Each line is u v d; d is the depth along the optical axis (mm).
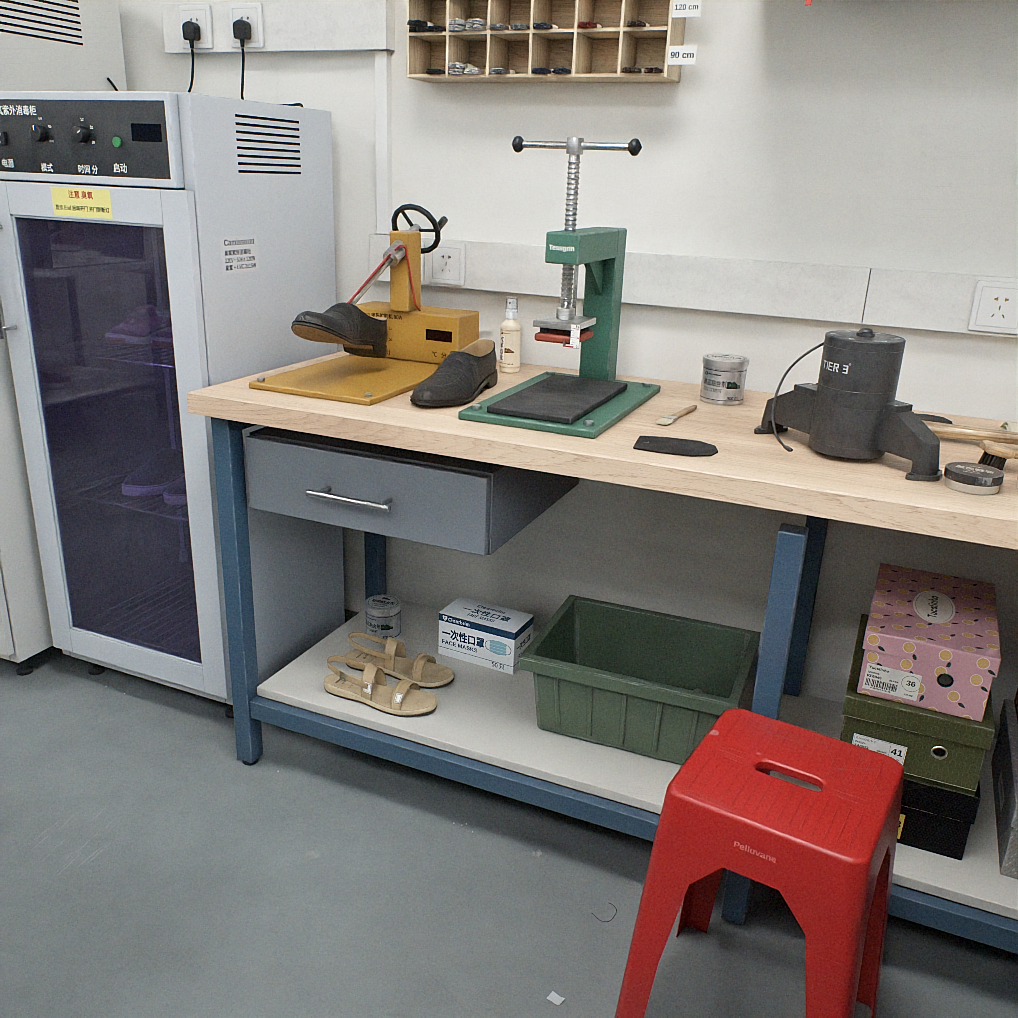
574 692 1718
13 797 1823
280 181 1883
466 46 1866
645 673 1937
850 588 1909
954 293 1637
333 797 1859
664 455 1385
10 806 1798
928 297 1656
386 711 1822
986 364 1683
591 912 1594
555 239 1515
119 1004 1386
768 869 1123
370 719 1805
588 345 1767
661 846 1197
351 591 2449
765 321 1816
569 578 2170
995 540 1186
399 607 2098
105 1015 1367
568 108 1843
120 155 1692
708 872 1168
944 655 1398
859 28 1604
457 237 2022
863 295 1697
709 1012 1411
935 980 1483
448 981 1447
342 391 1651
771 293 1761
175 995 1404
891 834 1221
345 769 1948
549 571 2186
